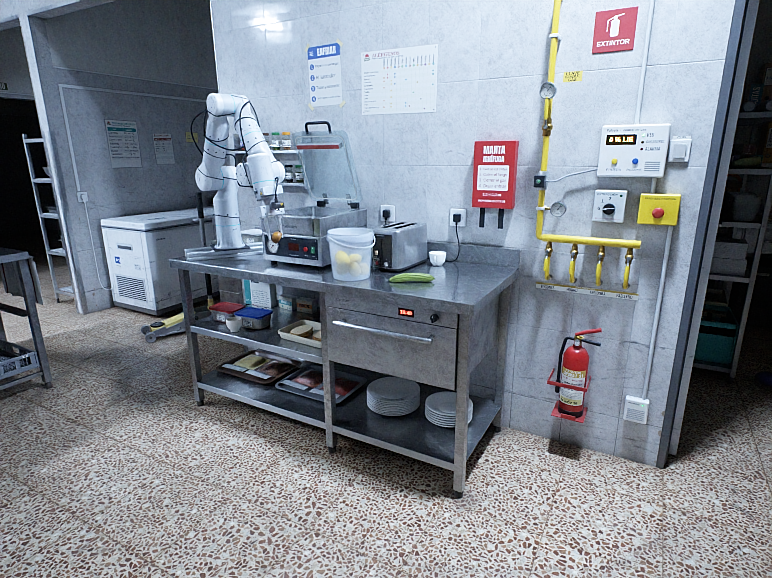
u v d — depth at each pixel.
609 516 1.900
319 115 2.620
